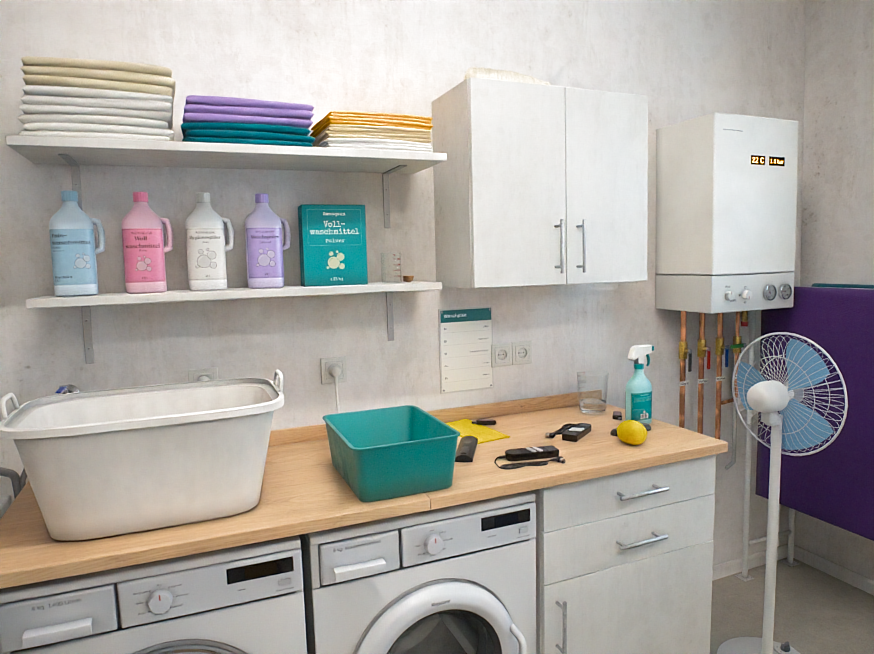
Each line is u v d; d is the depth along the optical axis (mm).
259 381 1669
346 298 1990
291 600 1384
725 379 2532
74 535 1252
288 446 1906
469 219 1832
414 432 1787
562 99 1897
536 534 1665
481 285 1840
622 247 2030
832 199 2637
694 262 2270
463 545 1540
